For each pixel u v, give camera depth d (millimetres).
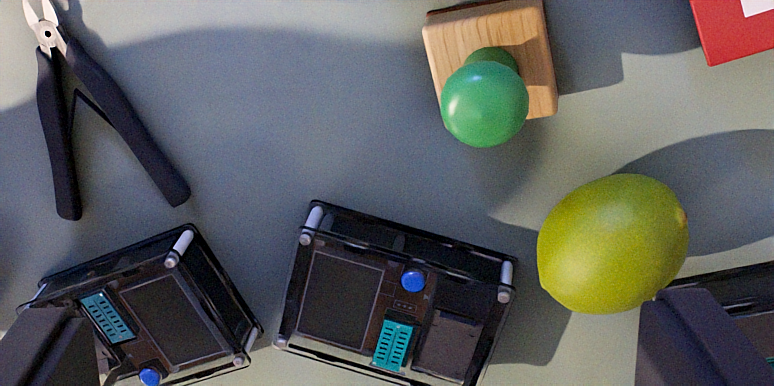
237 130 463
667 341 104
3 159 497
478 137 369
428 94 435
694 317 104
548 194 450
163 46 447
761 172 425
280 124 457
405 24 420
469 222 465
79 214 499
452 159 450
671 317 107
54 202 506
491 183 452
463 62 401
